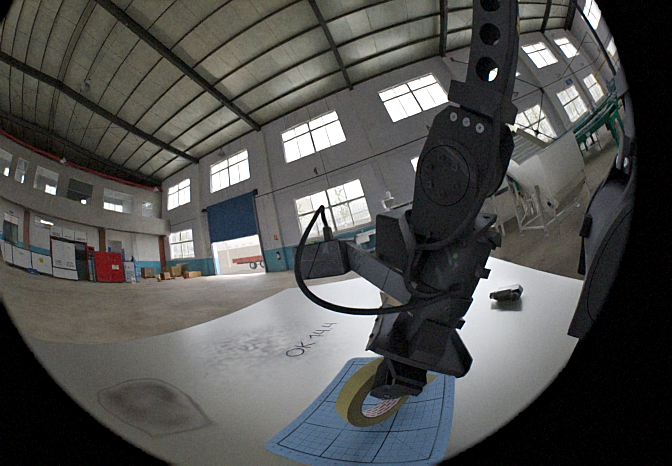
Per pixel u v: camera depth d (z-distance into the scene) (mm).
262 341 368
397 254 171
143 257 11628
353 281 873
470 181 99
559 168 1022
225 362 255
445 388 81
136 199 13053
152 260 12264
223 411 103
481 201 75
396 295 140
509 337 93
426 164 131
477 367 85
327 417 96
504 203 2710
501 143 116
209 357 270
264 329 451
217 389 157
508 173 2031
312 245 169
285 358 275
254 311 649
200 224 12211
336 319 451
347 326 387
